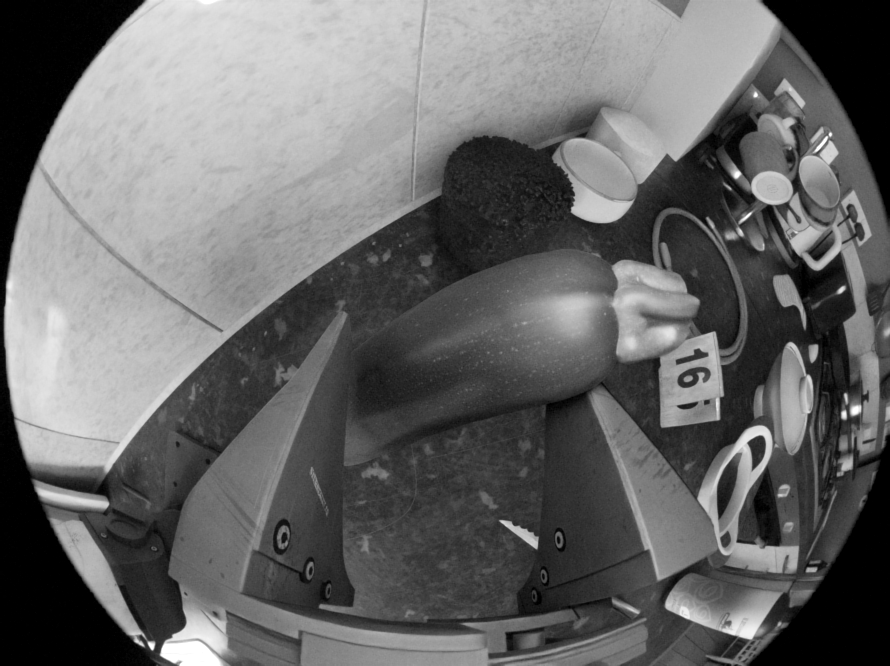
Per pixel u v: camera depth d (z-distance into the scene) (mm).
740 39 106
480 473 220
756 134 231
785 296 357
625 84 302
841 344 329
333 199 204
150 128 60
